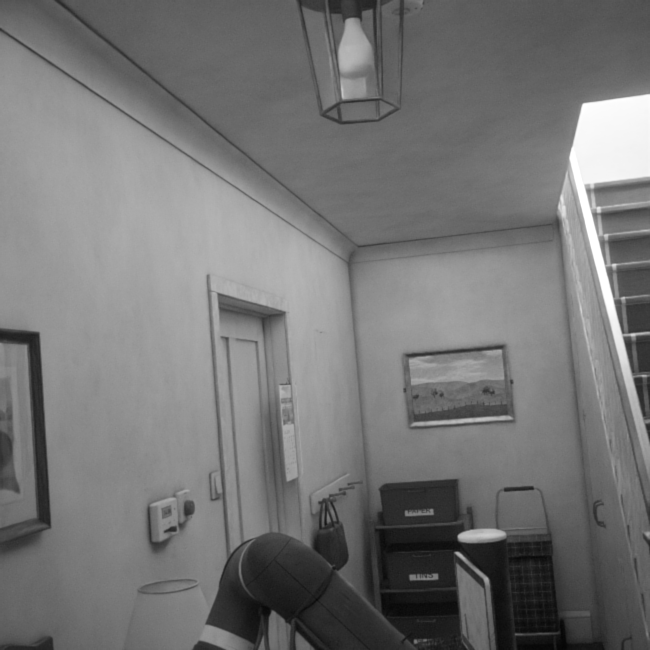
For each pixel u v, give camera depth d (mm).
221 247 3297
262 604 1367
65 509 2008
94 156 2327
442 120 3178
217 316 3132
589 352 4254
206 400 2981
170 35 2254
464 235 5677
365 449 5818
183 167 2980
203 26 2216
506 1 2217
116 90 2457
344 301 5642
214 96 2731
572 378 5571
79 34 2166
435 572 5313
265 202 3933
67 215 2151
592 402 4387
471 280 5735
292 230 4435
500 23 2352
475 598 1478
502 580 1485
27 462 1865
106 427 2245
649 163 5542
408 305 5811
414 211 4801
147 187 2658
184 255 2909
